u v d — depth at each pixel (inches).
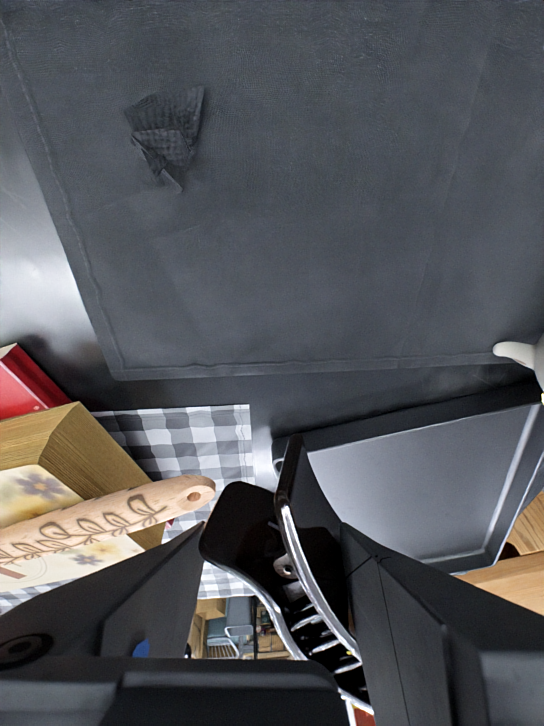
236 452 8.73
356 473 9.58
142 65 3.96
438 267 5.86
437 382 7.70
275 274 5.75
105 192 4.79
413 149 4.72
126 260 5.42
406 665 2.50
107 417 7.60
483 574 27.18
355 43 3.99
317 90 4.25
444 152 4.76
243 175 4.78
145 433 8.03
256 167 4.73
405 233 5.46
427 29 3.95
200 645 128.35
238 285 5.83
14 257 5.30
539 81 4.33
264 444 8.65
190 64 4.01
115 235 5.16
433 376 7.57
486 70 4.23
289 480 3.59
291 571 3.93
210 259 5.51
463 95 4.37
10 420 6.52
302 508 3.81
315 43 3.97
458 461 9.57
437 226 5.42
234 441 8.44
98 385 7.04
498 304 6.45
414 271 5.88
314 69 4.12
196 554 4.02
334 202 5.09
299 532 3.50
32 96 4.08
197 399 7.49
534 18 3.94
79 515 5.29
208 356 6.73
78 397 7.21
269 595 3.82
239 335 6.47
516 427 8.78
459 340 6.93
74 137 4.37
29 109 4.16
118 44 3.84
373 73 4.18
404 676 2.52
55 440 5.52
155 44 3.87
